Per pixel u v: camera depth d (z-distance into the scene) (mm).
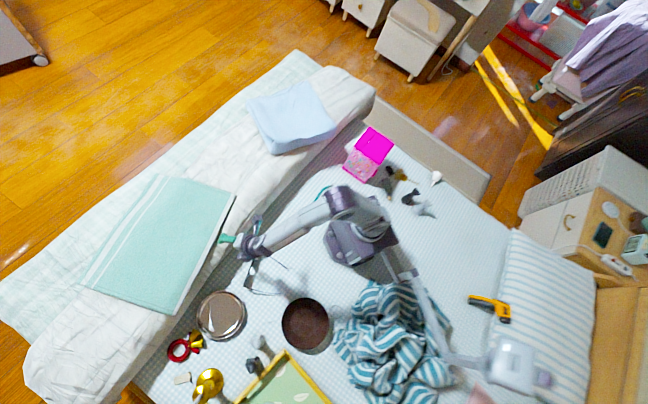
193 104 1909
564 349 1081
